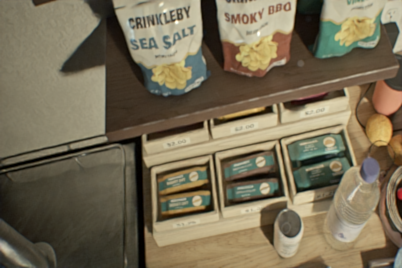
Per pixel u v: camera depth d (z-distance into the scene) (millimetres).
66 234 1058
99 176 1116
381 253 887
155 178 958
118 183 1097
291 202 901
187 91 700
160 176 976
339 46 651
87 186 1109
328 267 875
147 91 722
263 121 883
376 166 665
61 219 1080
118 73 751
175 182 928
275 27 618
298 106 909
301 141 919
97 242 1035
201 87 706
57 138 1141
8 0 755
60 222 1076
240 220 913
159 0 567
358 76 666
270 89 680
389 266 865
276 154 935
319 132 918
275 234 860
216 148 936
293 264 911
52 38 850
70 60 908
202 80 703
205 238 971
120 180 1100
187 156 948
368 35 642
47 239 1061
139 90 726
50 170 1152
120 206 1067
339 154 913
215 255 949
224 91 694
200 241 970
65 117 1070
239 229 960
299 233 818
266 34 622
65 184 1124
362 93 1066
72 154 1102
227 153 936
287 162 900
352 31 635
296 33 721
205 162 951
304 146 907
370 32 635
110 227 1046
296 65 692
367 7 591
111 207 1070
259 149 938
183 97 703
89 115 1078
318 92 687
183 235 940
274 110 875
